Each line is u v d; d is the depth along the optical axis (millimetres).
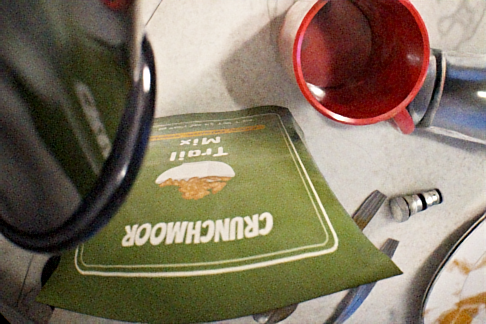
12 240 54
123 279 116
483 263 355
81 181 58
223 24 305
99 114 54
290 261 135
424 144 348
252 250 136
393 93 256
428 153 349
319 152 323
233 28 307
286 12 304
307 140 320
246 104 308
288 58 238
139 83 81
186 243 134
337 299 325
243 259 133
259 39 312
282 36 269
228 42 305
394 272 128
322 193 170
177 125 271
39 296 92
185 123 275
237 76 307
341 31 321
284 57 256
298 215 153
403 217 316
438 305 330
